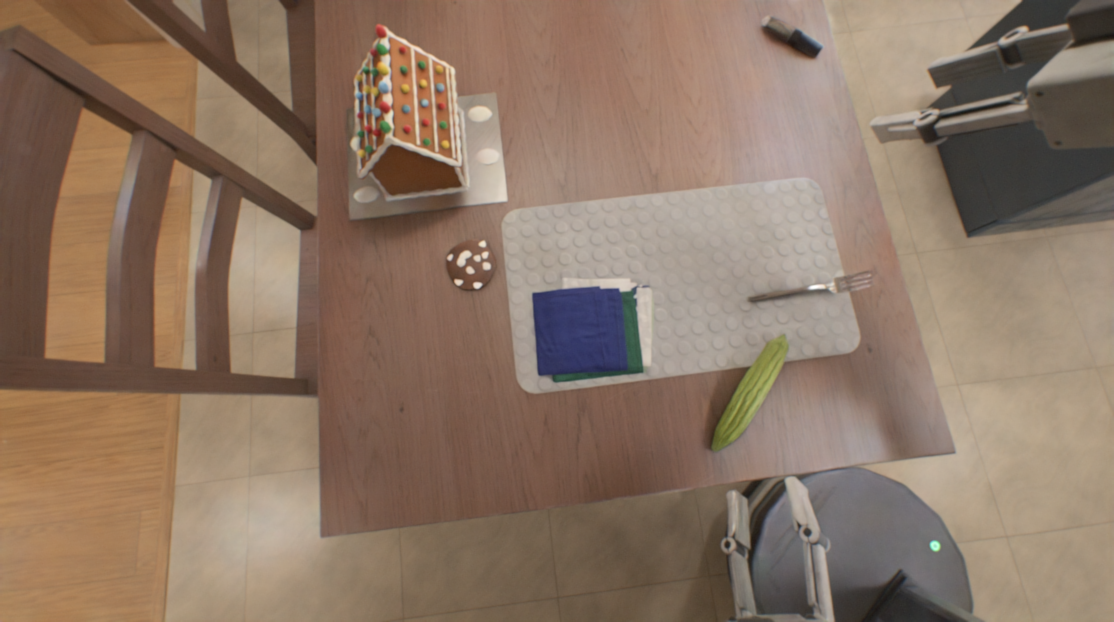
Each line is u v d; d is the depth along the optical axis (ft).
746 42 2.363
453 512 1.864
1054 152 3.892
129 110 1.965
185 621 3.967
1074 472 4.258
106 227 4.752
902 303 2.062
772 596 3.253
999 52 1.167
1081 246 4.741
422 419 1.945
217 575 4.044
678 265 2.089
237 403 4.368
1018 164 4.184
